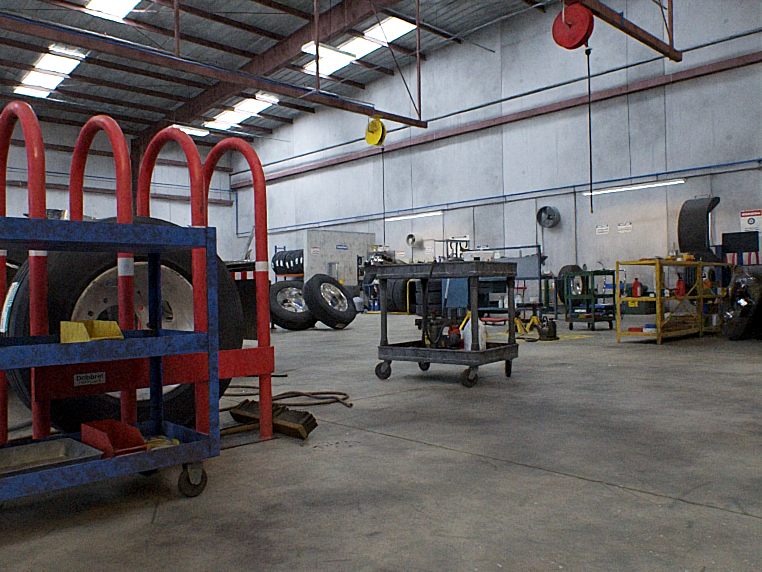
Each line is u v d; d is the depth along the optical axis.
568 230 17.025
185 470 2.070
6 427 2.673
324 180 24.581
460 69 19.661
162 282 2.907
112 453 1.954
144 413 2.712
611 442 2.712
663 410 3.379
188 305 2.954
